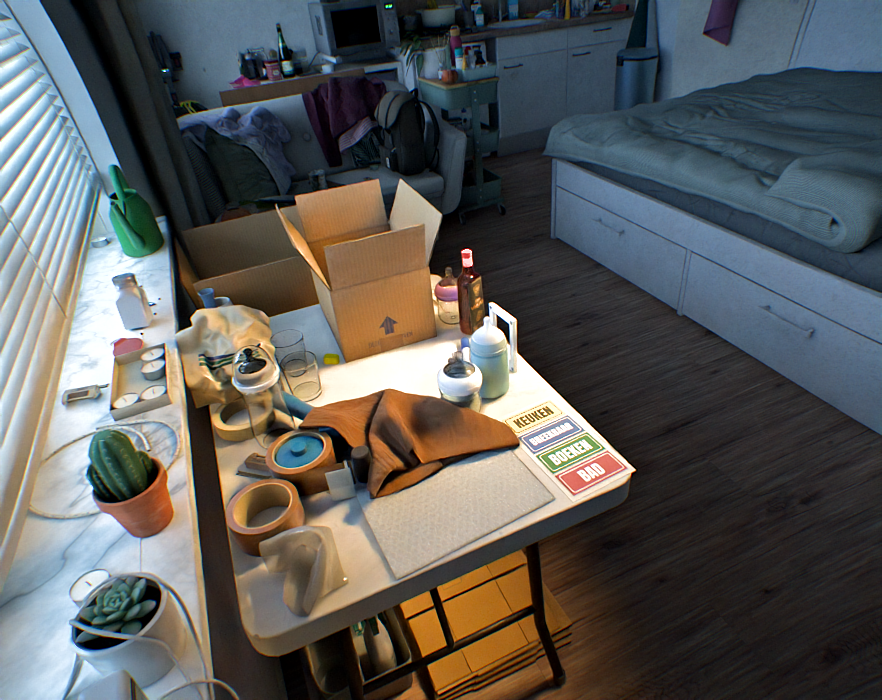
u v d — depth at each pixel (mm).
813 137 2316
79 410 903
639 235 2615
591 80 4622
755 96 2946
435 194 3120
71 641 504
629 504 1716
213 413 1065
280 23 4066
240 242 1634
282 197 2669
